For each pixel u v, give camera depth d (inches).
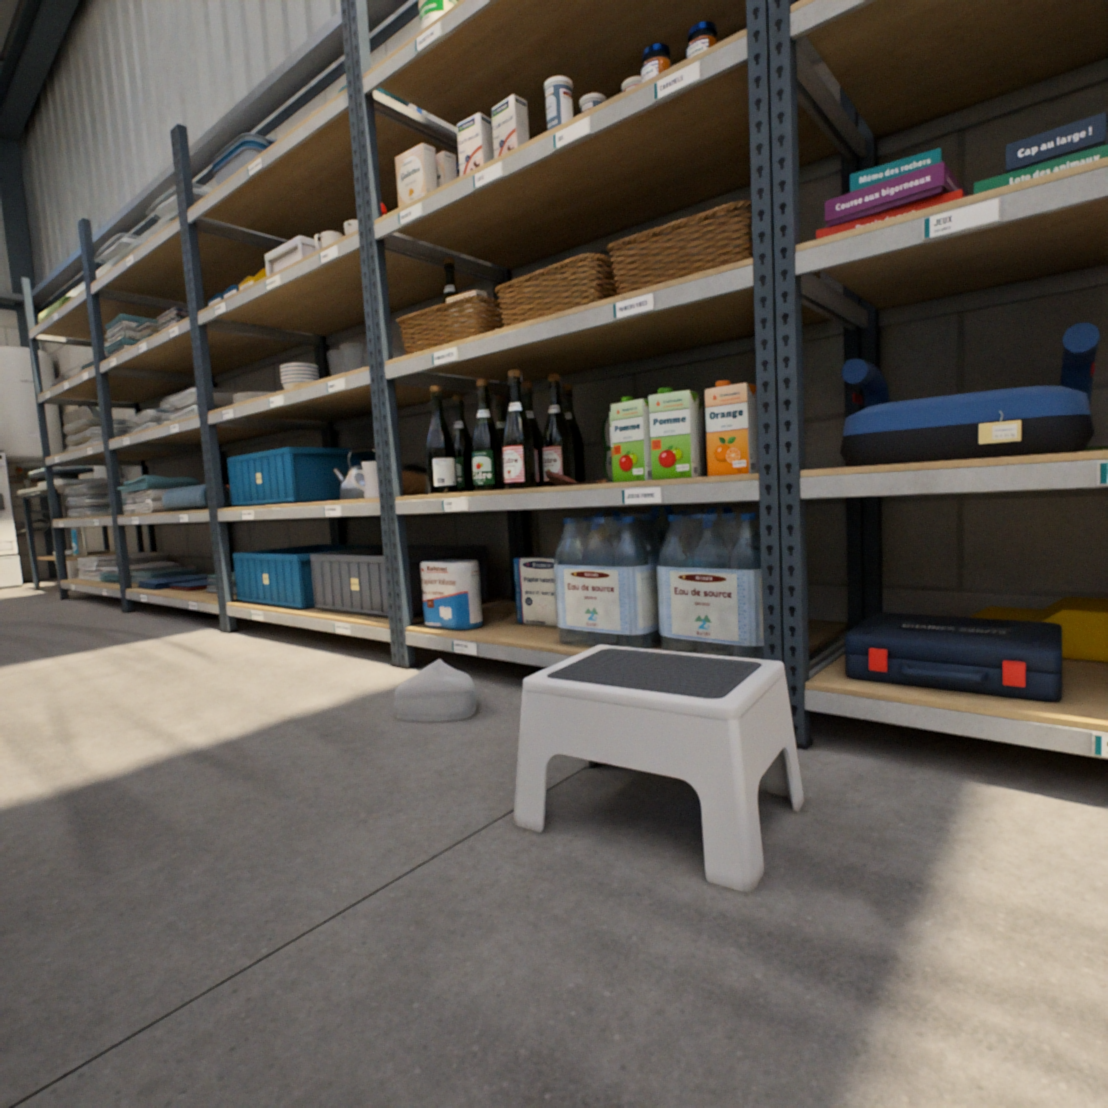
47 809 46.43
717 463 54.42
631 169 65.51
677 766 34.51
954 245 46.72
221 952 30.30
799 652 48.91
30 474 191.09
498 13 64.91
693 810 41.12
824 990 26.05
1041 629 47.39
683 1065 23.03
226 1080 23.45
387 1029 25.33
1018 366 58.45
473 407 102.26
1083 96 53.85
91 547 227.37
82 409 186.70
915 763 46.05
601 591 61.91
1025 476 39.21
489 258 87.68
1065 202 36.77
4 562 207.18
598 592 62.13
